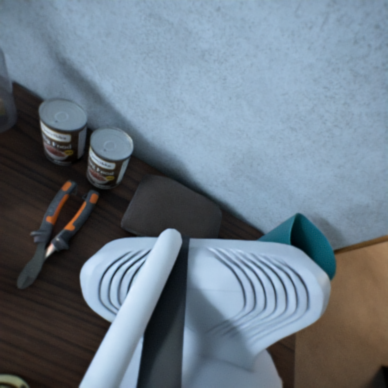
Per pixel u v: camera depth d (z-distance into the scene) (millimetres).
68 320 350
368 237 523
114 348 54
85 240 414
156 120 472
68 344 337
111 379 52
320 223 541
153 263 68
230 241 91
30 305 339
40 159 448
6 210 383
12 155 429
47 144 417
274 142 421
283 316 76
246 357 80
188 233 462
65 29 391
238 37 317
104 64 416
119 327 57
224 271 76
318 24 280
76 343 341
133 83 426
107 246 90
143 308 60
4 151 426
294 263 77
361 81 308
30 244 375
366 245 533
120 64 406
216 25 315
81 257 398
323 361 1313
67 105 408
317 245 447
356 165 401
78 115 408
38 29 407
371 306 1715
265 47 315
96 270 78
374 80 303
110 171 424
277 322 77
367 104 326
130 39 367
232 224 584
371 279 1871
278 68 329
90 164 428
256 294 75
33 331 327
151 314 67
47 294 354
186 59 362
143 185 497
